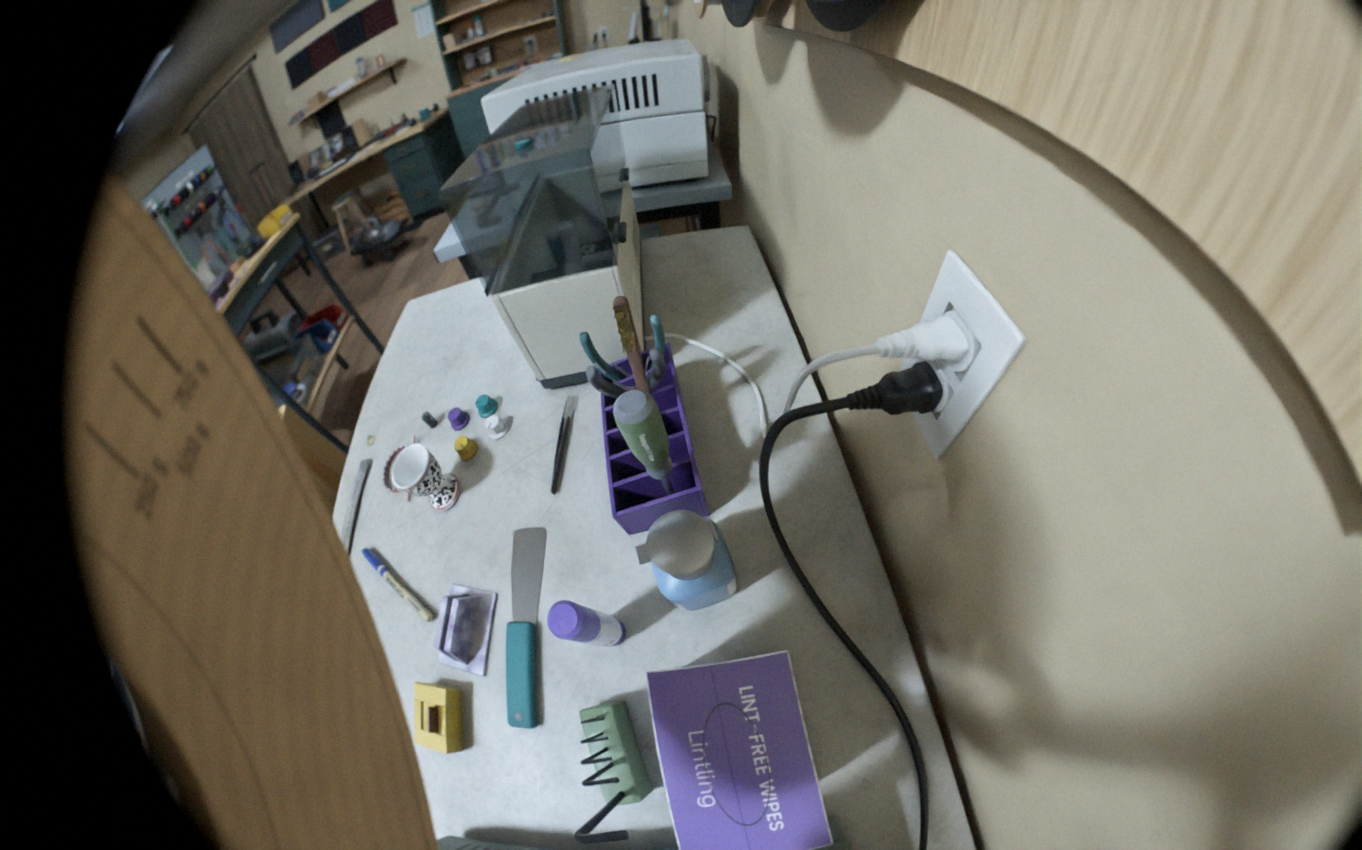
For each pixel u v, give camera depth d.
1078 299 0.128
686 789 0.152
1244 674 0.057
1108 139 0.081
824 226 0.369
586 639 0.229
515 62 1.991
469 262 0.623
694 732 0.171
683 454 0.365
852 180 0.289
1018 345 0.162
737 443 0.407
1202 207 0.060
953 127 0.165
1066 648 0.150
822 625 0.311
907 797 0.225
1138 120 0.068
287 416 0.581
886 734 0.258
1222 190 0.052
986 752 0.215
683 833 0.137
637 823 0.206
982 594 0.222
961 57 0.123
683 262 0.577
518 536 0.335
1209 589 0.079
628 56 0.495
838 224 0.337
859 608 0.320
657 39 1.275
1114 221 0.101
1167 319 0.091
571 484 0.371
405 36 1.372
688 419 0.421
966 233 0.183
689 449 0.331
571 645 0.286
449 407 0.414
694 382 0.448
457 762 0.205
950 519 0.252
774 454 0.402
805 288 0.470
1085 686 0.134
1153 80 0.056
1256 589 0.061
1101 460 0.129
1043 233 0.136
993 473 0.202
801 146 0.374
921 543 0.298
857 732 0.260
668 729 0.171
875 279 0.295
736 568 0.336
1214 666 0.070
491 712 0.240
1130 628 0.113
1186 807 0.057
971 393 0.203
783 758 0.165
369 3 0.953
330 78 1.221
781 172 0.461
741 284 0.550
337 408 1.258
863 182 0.273
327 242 2.263
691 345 0.480
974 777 0.229
